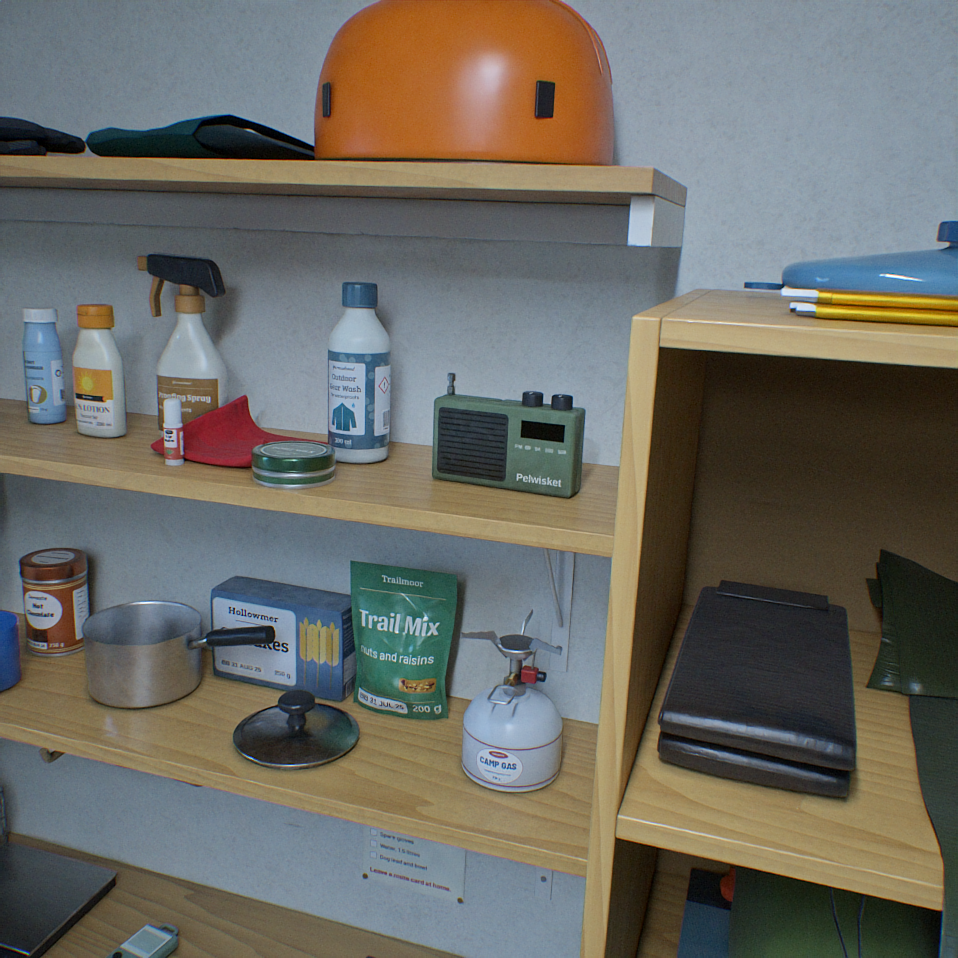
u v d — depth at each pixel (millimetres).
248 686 1192
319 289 1119
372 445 1009
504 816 946
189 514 1251
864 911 755
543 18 784
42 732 1067
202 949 1267
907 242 914
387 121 802
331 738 1048
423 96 786
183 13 1093
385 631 1110
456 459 947
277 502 900
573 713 1142
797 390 950
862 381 930
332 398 1003
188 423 1049
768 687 723
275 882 1351
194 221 1129
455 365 1087
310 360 1144
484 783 990
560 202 977
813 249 942
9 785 1475
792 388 952
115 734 1068
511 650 979
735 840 628
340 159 834
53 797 1451
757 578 1007
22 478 1326
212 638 1122
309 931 1307
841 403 940
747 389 965
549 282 1032
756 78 923
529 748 973
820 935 732
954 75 871
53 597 1231
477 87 775
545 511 867
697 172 959
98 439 1080
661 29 939
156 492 941
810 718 676
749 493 989
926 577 940
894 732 777
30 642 1253
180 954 1256
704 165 956
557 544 821
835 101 906
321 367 1141
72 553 1275
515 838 912
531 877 1214
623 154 977
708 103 941
